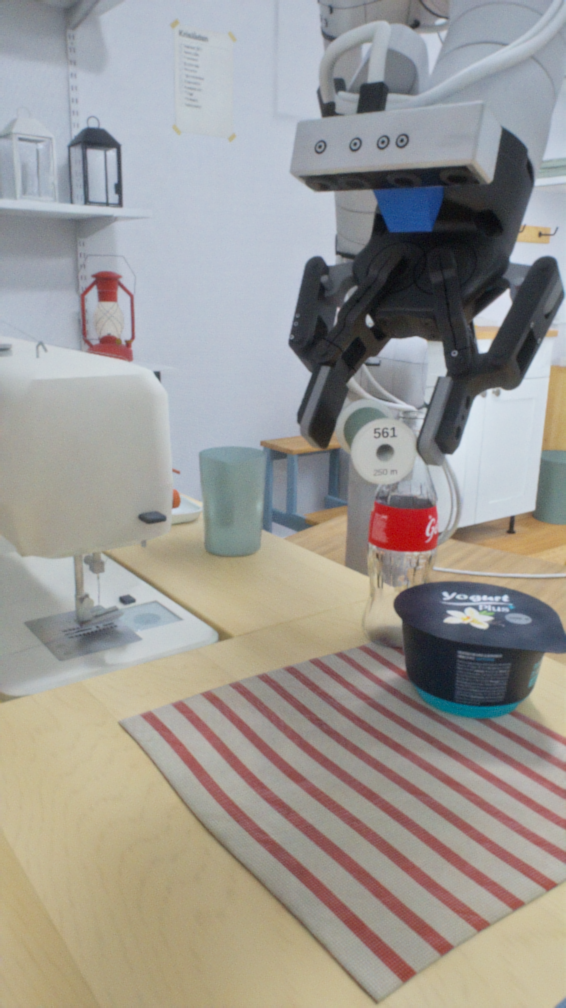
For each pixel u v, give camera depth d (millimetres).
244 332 2742
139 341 2521
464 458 2979
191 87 2424
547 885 359
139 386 546
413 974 311
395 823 399
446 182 340
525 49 386
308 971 313
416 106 381
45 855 374
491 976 312
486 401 2964
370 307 397
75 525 539
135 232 2430
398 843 385
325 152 354
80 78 2231
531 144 396
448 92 375
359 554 1046
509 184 385
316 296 419
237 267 2666
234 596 687
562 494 3438
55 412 512
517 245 3450
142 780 431
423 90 389
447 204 382
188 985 306
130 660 568
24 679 538
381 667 562
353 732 480
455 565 1143
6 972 310
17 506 519
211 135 2498
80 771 438
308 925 334
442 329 371
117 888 354
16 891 351
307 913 340
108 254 2396
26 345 692
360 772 440
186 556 785
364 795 421
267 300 2766
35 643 591
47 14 2143
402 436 360
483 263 380
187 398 2671
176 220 2499
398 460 363
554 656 865
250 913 341
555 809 412
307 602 677
